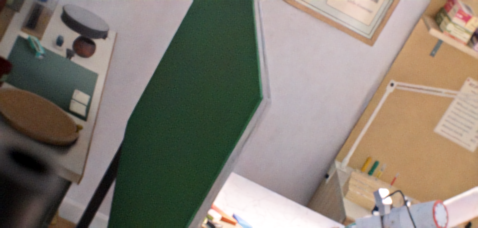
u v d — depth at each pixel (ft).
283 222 13.837
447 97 17.226
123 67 17.084
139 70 17.104
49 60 14.641
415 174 17.626
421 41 16.932
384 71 17.176
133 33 16.916
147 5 16.781
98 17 16.419
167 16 16.841
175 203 9.064
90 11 16.468
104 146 17.489
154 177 10.487
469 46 16.438
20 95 13.083
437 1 16.737
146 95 13.543
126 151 12.940
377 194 11.184
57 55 14.906
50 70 14.391
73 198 17.761
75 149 12.907
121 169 12.656
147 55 17.030
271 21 16.894
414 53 16.991
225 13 11.028
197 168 8.901
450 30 16.222
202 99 10.057
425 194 17.739
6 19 11.918
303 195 17.811
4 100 12.773
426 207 10.849
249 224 13.198
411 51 16.980
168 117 11.314
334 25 16.878
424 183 17.678
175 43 13.294
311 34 16.969
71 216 17.817
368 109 17.266
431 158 17.544
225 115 8.844
